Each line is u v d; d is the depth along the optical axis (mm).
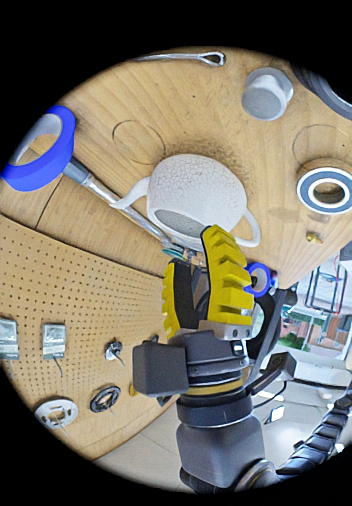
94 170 215
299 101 53
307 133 78
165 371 57
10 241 148
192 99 78
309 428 1075
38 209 206
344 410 157
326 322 1829
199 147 138
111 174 225
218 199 137
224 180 132
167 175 130
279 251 346
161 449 688
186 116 99
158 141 138
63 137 79
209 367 65
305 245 267
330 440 88
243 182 175
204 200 134
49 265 261
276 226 248
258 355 776
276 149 110
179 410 61
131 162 184
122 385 584
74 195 286
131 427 700
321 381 2456
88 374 398
